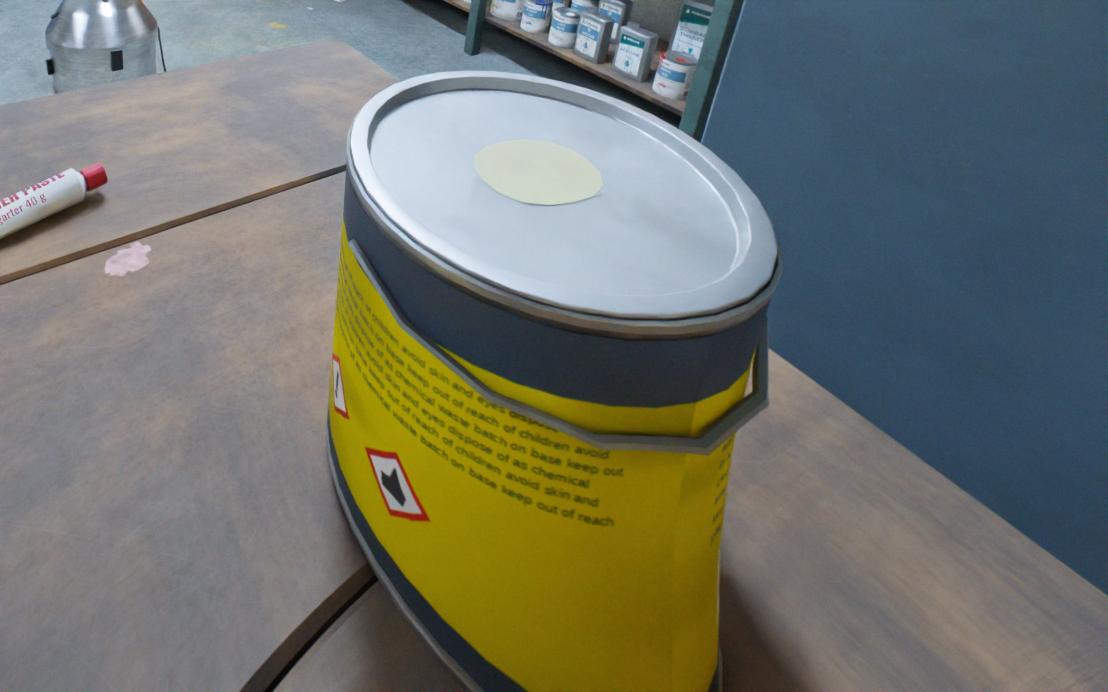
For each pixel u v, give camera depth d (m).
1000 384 0.470
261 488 0.292
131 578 0.266
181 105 0.595
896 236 0.479
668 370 0.195
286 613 0.258
